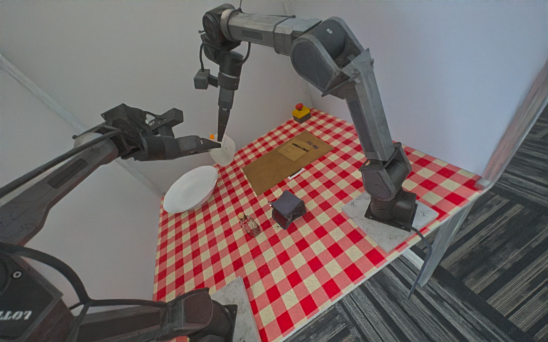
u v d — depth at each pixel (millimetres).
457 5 343
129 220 653
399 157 380
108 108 691
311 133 862
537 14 277
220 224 669
